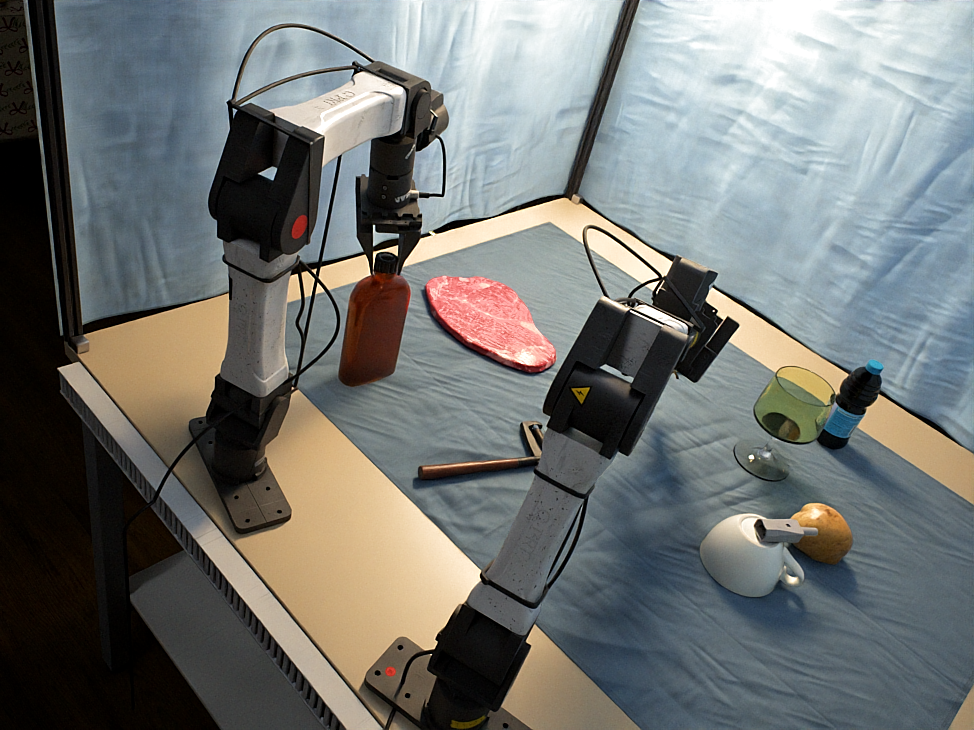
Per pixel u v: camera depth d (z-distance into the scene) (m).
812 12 1.462
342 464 1.136
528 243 1.724
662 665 1.001
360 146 1.404
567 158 1.876
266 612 0.941
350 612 0.962
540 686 0.943
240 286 0.902
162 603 1.569
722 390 1.472
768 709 0.987
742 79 1.596
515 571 0.797
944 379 1.505
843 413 1.363
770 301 1.693
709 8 1.592
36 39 0.936
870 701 1.029
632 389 0.768
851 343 1.596
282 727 1.440
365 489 1.110
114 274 1.223
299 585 0.974
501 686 0.839
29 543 1.867
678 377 1.348
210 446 1.094
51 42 0.943
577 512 0.837
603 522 1.160
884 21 1.396
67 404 2.204
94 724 1.602
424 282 1.525
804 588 1.149
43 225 2.783
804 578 1.164
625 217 1.870
